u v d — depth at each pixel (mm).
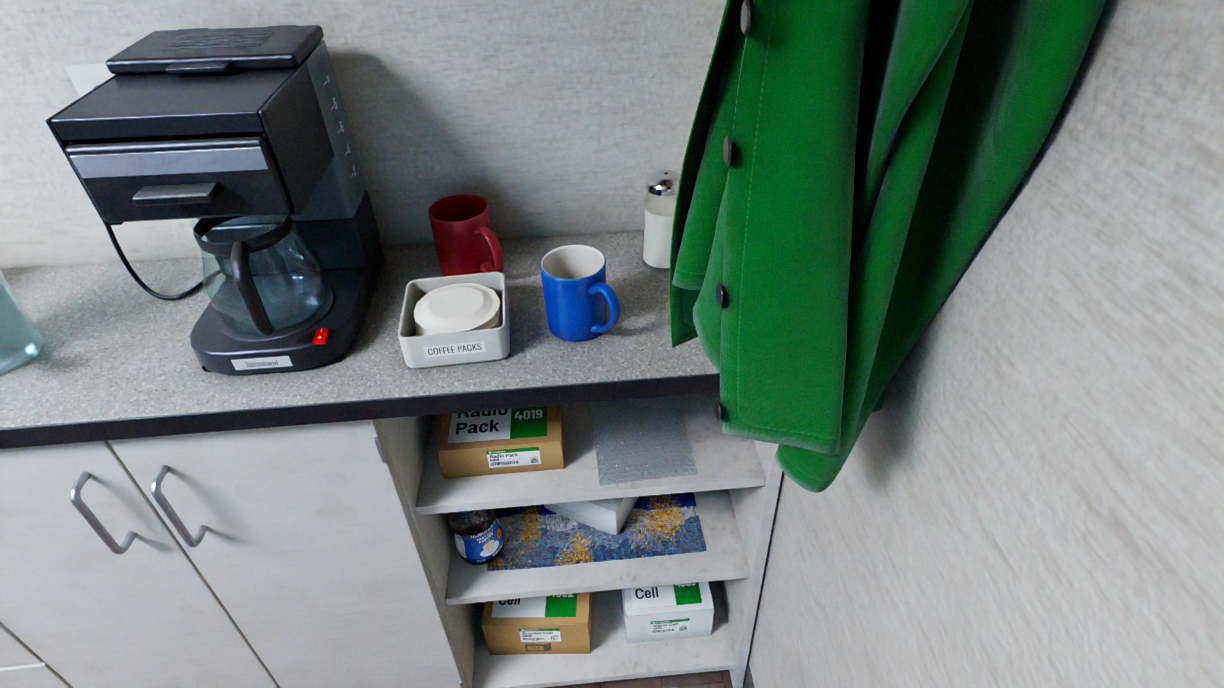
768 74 399
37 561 937
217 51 734
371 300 935
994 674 497
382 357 839
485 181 1001
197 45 752
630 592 1341
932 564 574
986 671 507
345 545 973
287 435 833
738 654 1313
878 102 426
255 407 777
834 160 412
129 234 1009
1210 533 317
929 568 580
